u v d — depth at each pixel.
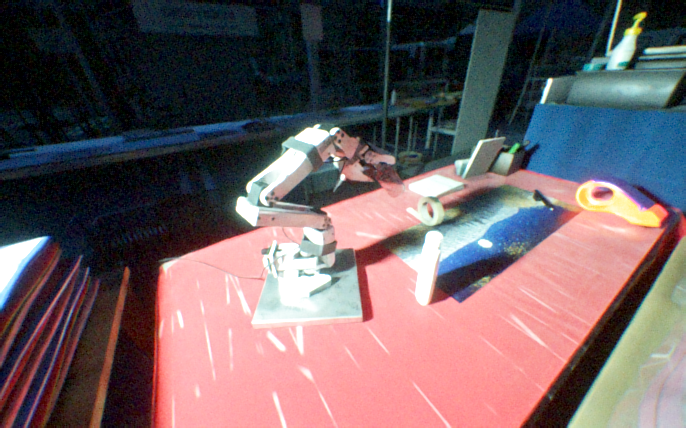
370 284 0.468
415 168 3.035
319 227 0.391
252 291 0.466
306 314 0.394
